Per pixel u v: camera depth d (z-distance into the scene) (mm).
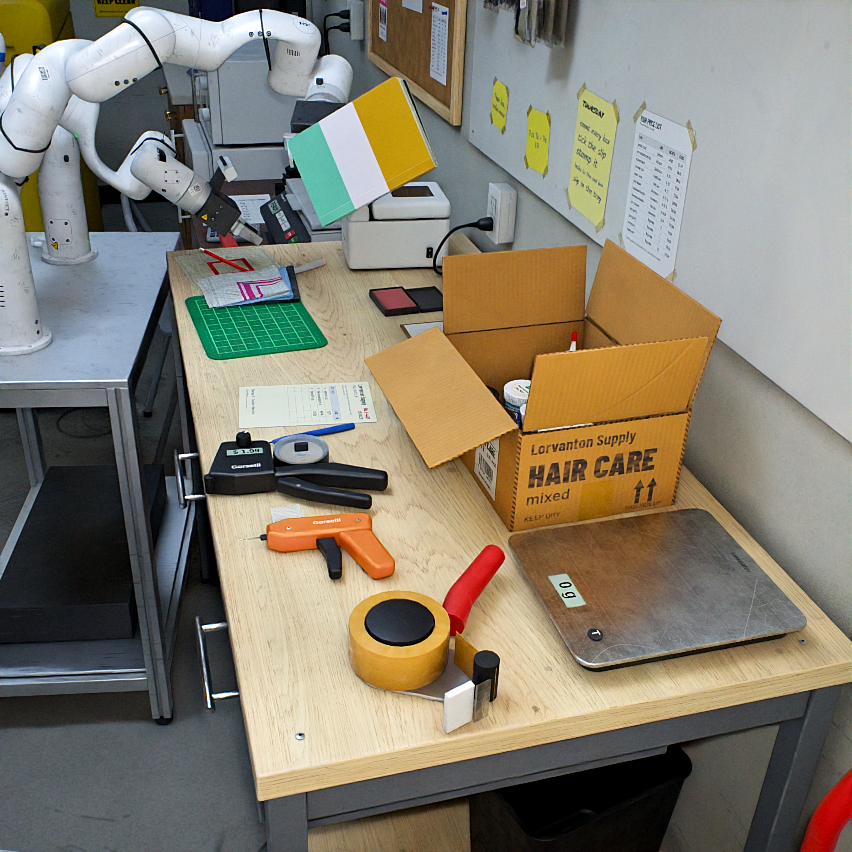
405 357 1471
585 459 1316
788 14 1154
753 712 1164
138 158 1921
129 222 2757
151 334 2048
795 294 1198
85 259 2277
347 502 1355
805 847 833
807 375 1192
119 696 2276
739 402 1370
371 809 1124
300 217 2499
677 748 1532
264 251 2245
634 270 1458
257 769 978
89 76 1632
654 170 1486
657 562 1241
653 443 1339
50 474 2608
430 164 1577
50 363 1829
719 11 1285
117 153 5300
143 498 1914
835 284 1126
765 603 1179
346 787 1034
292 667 1101
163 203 5452
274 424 1566
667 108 1434
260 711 1043
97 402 1800
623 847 1514
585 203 1726
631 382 1269
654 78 1460
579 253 1546
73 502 2501
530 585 1241
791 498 1280
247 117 3215
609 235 1655
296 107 1736
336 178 1652
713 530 1305
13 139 1699
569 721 1058
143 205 5409
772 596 1191
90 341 1917
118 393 1801
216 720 2223
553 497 1330
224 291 1993
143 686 2145
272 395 1650
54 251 2264
